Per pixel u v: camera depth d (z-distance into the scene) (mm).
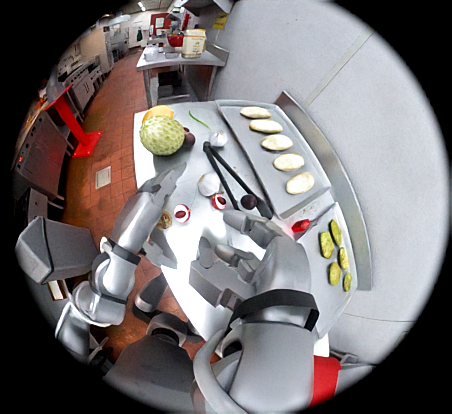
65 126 594
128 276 104
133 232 119
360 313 269
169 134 207
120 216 135
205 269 87
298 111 415
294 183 332
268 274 73
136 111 1276
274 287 62
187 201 258
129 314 623
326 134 372
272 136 368
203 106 367
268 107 469
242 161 332
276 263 77
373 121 183
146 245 151
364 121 214
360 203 323
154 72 1728
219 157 295
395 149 145
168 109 250
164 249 216
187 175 276
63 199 634
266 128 379
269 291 58
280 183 347
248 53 452
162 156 251
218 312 201
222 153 322
